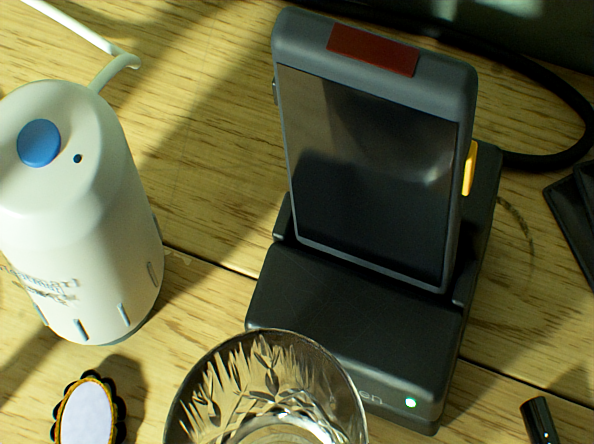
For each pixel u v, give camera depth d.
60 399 0.535
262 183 0.572
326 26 0.385
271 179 0.573
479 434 0.518
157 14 0.614
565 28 0.568
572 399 0.523
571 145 0.571
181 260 0.559
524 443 0.515
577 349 0.531
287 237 0.508
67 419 0.524
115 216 0.452
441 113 0.379
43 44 0.610
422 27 0.594
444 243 0.455
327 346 0.485
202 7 0.614
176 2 0.616
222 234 0.563
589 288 0.542
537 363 0.529
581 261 0.545
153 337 0.544
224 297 0.550
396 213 0.448
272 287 0.496
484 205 0.484
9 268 0.562
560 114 0.578
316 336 0.486
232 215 0.566
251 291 0.550
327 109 0.404
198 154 0.580
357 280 0.495
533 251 0.550
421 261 0.473
